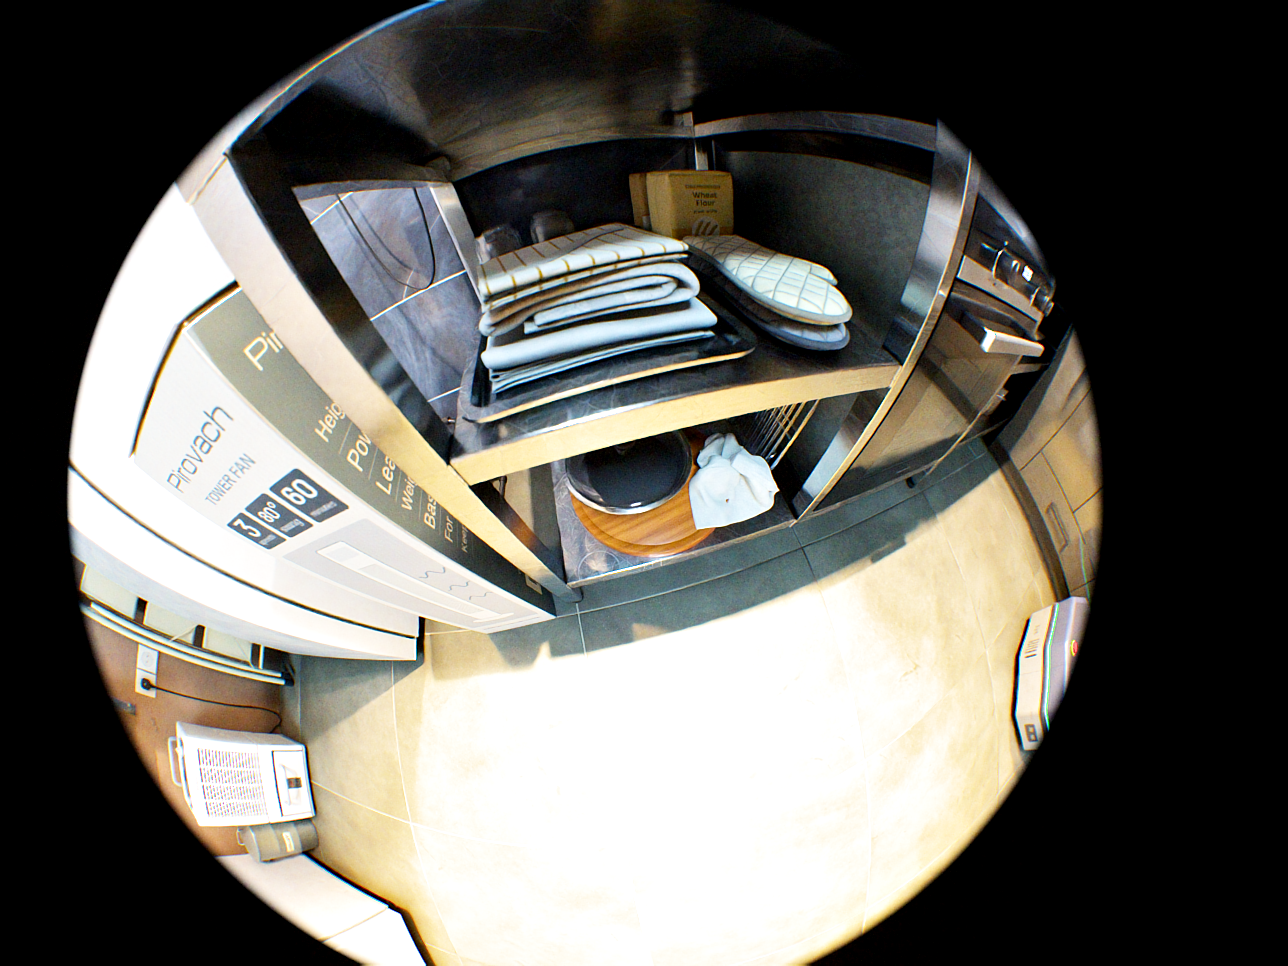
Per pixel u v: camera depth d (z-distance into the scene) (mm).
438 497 255
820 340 193
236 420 101
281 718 586
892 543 554
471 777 492
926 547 506
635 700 550
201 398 76
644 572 701
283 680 629
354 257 397
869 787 263
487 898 268
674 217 310
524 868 336
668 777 440
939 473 586
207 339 62
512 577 494
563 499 640
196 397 73
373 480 222
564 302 203
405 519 256
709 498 529
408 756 527
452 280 527
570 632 660
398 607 415
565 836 388
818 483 416
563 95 157
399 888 248
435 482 237
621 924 204
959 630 349
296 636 332
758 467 509
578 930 198
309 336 106
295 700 631
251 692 517
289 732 555
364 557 268
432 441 207
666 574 687
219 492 129
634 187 359
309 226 74
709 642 582
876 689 395
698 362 199
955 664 311
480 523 305
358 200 295
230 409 94
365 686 650
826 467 385
